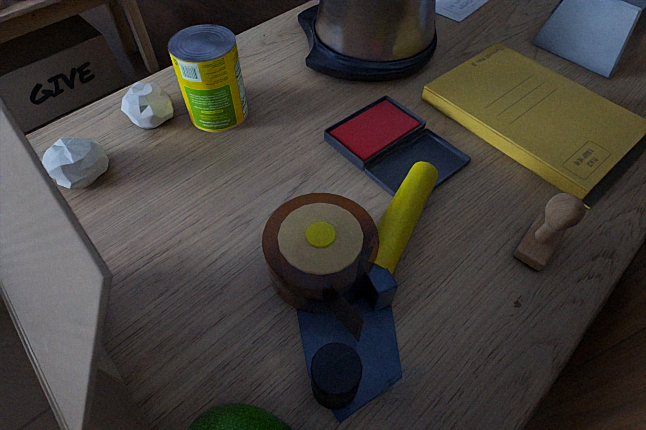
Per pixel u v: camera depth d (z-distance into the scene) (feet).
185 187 1.512
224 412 0.880
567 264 1.330
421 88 1.877
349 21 1.771
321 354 0.974
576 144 1.564
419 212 1.310
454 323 1.209
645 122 1.647
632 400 0.794
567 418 1.036
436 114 1.769
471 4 2.340
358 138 1.608
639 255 1.626
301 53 2.037
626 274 1.593
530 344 1.172
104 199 1.475
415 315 1.223
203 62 1.428
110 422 0.774
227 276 1.295
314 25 2.076
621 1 1.728
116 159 1.594
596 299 1.257
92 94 5.644
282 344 1.167
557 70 1.976
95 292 0.410
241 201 1.475
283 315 1.219
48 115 5.382
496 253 1.354
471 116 1.660
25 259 0.577
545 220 1.254
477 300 1.253
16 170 0.532
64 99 5.410
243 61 1.992
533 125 1.626
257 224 1.415
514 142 1.568
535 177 1.557
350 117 1.686
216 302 1.242
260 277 1.294
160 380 1.105
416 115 1.684
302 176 1.549
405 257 1.342
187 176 1.544
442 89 1.757
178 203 1.467
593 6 1.808
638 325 1.067
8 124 0.523
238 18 7.043
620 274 1.312
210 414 0.885
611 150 1.547
